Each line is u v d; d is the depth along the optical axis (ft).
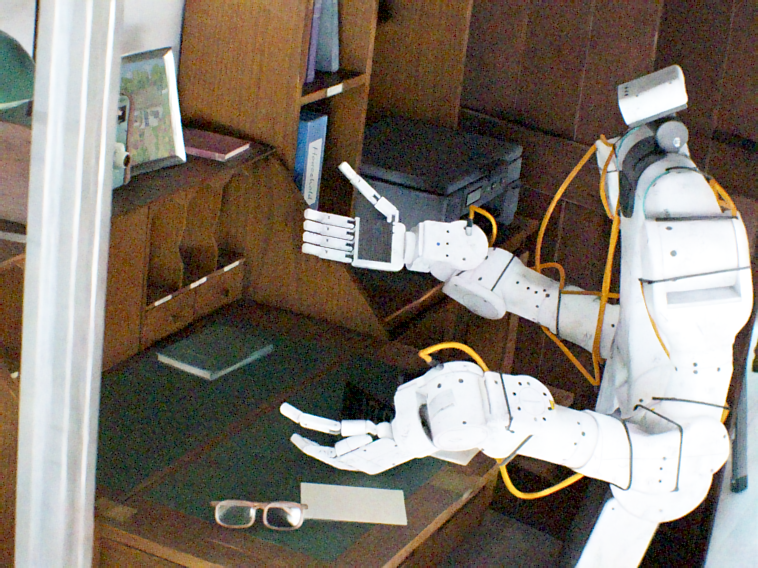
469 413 7.588
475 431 7.626
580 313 9.559
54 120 3.735
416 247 9.654
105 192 3.835
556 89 12.930
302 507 8.190
